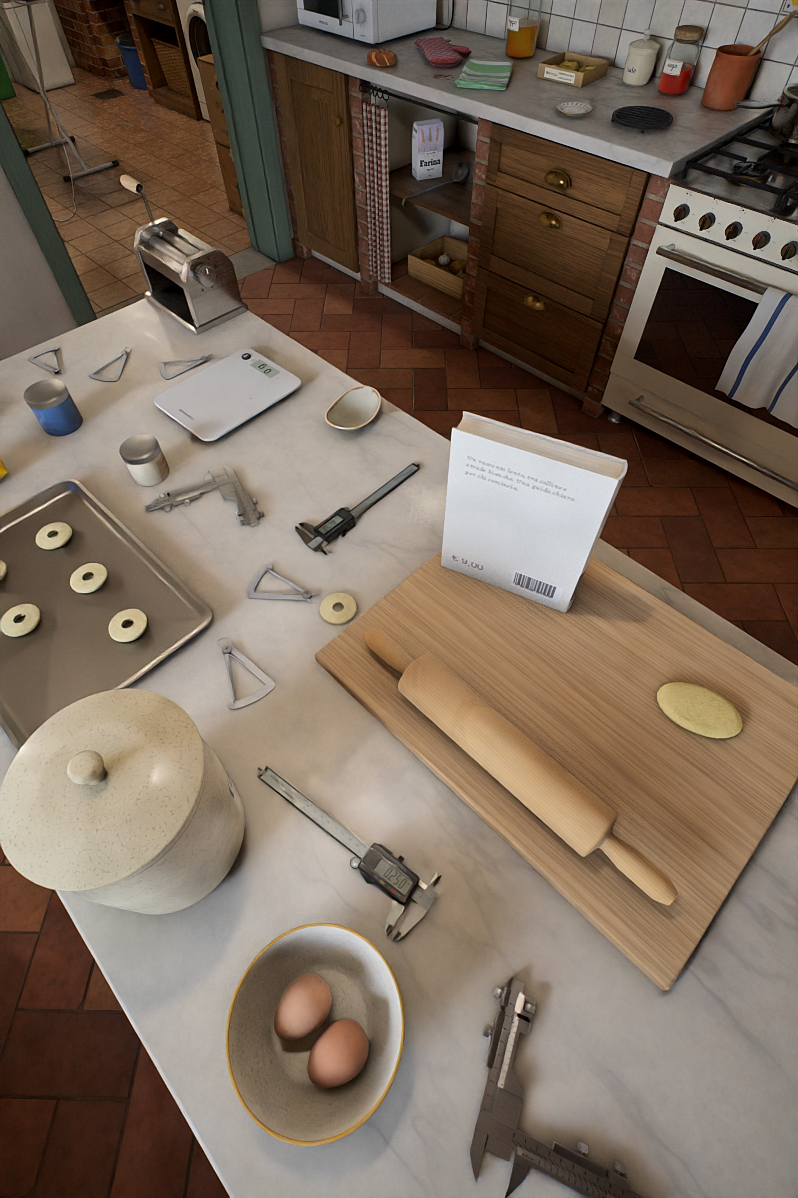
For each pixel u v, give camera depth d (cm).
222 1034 54.5
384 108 229.3
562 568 72.0
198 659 77.1
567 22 217.7
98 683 75.2
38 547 88.3
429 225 297.7
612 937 57.1
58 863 45.2
